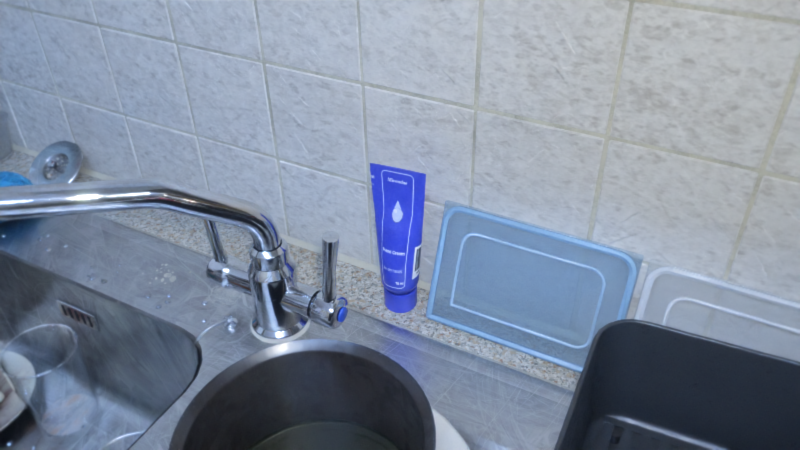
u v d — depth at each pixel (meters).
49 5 0.720
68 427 0.727
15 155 0.892
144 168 0.795
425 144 0.583
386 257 0.611
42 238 0.745
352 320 0.636
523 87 0.511
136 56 0.697
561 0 0.463
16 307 0.771
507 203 0.575
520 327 0.597
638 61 0.460
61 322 0.736
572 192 0.539
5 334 0.810
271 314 0.603
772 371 0.456
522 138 0.534
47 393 0.764
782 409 0.469
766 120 0.442
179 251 0.721
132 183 0.501
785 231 0.475
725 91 0.444
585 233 0.554
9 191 0.467
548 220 0.564
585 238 0.557
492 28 0.497
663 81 0.459
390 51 0.549
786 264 0.488
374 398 0.496
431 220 0.627
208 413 0.455
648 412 0.525
